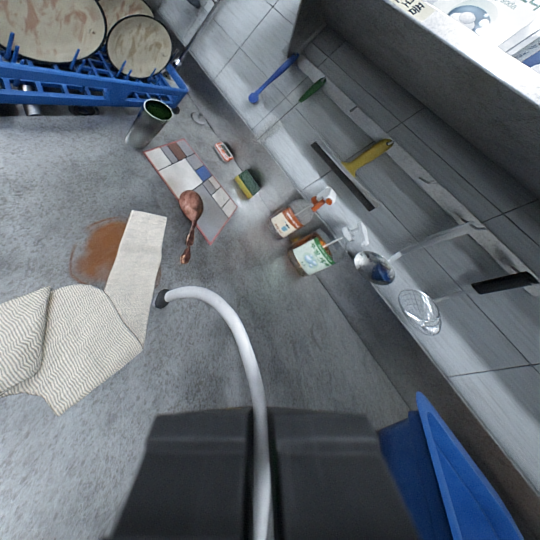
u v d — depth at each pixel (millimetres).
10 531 156
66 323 240
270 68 708
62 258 277
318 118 632
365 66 566
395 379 536
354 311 580
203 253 424
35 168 326
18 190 294
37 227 281
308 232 640
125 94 523
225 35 800
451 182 484
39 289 234
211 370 304
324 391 400
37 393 200
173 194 472
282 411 59
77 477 187
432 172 501
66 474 184
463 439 473
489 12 320
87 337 243
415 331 526
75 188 345
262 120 729
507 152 365
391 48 402
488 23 321
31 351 205
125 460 208
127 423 224
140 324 283
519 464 442
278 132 700
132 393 240
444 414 489
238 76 775
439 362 504
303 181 661
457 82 316
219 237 480
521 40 425
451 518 280
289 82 676
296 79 664
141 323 284
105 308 269
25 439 183
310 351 439
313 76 631
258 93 667
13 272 241
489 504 358
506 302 445
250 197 658
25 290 238
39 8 419
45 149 355
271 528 242
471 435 466
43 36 448
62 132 396
